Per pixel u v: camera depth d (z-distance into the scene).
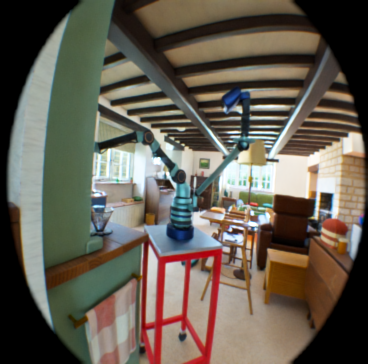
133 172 4.391
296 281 1.588
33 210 0.282
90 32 0.438
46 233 0.377
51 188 0.387
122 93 2.730
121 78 2.261
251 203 5.922
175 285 1.945
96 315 0.450
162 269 0.734
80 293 0.456
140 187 4.289
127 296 0.587
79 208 0.469
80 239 0.476
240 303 1.712
